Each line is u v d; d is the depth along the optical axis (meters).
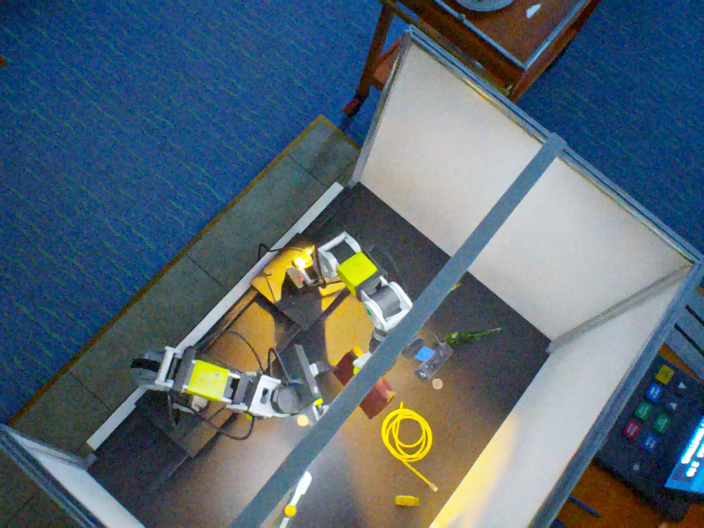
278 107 2.977
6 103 2.793
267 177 2.854
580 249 1.622
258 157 2.879
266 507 1.072
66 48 2.923
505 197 1.330
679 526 1.674
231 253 2.716
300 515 1.752
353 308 1.965
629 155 3.172
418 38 1.457
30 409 2.404
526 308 1.988
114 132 2.821
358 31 3.182
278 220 2.795
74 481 1.373
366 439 1.843
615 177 3.117
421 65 1.530
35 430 2.383
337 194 2.088
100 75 2.902
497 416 1.919
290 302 1.906
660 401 1.739
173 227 2.717
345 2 3.229
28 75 2.852
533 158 1.371
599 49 3.368
